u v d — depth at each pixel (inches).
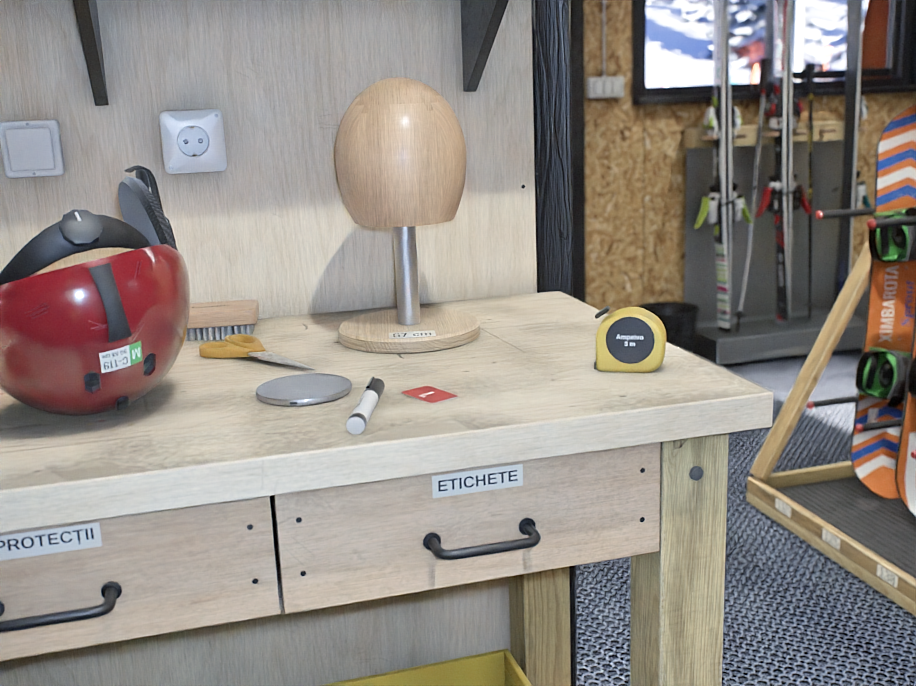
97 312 35.20
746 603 94.04
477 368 44.22
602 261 175.13
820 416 145.30
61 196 52.38
